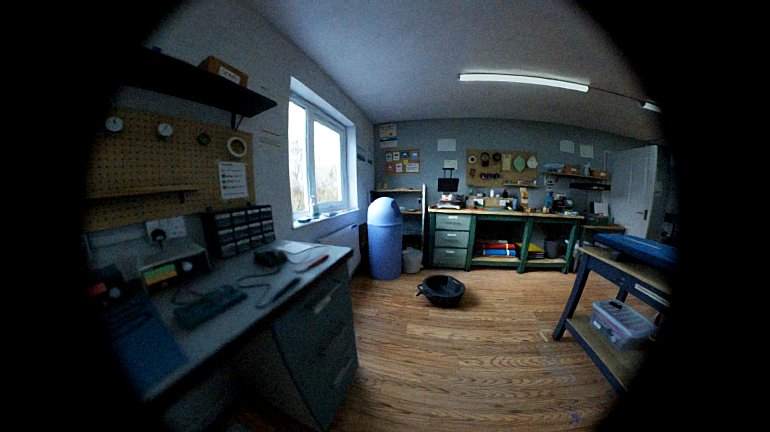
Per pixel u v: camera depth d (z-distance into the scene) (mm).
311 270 507
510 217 1912
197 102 473
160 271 288
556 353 769
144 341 143
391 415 625
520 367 767
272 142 932
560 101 1309
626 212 1346
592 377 498
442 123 2450
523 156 2148
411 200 2864
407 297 1723
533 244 2365
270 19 636
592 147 1707
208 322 240
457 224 2139
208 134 542
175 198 451
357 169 2244
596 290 1256
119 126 211
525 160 2150
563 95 1185
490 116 2149
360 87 1631
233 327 244
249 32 571
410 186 2821
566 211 1736
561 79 970
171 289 310
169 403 94
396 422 587
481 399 641
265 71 761
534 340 940
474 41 868
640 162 1046
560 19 446
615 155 1450
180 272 341
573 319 792
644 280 330
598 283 1362
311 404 431
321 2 595
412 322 1350
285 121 1006
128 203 291
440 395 712
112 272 187
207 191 580
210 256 572
